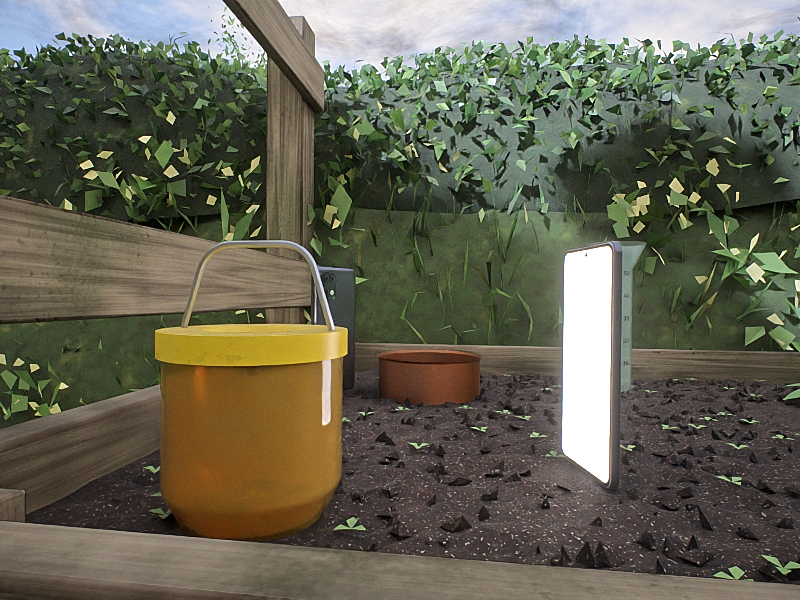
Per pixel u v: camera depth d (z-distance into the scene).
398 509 0.295
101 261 0.414
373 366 0.844
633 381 0.736
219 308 0.610
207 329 0.292
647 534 0.257
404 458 0.391
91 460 0.330
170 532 0.259
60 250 0.372
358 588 0.139
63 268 0.375
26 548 0.159
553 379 0.776
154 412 0.396
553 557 0.234
